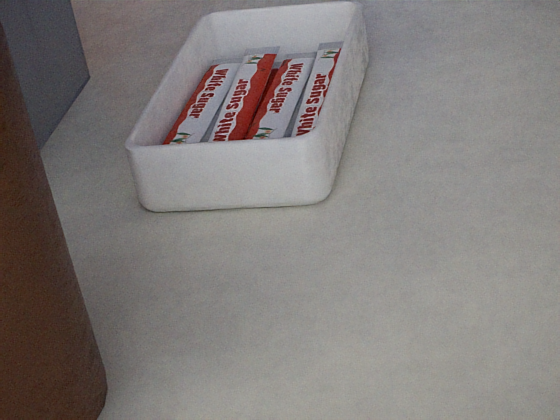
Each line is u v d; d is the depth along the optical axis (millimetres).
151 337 389
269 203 441
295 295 396
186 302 402
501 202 422
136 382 371
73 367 340
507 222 411
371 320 378
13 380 325
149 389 367
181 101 501
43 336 328
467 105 486
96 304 410
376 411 342
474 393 341
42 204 323
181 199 446
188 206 448
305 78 505
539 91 487
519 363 349
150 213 455
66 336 336
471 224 414
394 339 368
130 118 527
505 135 461
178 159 437
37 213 321
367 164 460
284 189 436
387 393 347
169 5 633
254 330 383
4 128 305
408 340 366
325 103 444
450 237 409
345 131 470
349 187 447
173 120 491
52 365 332
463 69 514
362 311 382
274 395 355
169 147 436
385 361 360
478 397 339
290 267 410
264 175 435
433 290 386
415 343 365
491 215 416
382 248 410
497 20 551
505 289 380
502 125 468
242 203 443
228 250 425
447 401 340
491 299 377
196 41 524
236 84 502
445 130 472
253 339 379
